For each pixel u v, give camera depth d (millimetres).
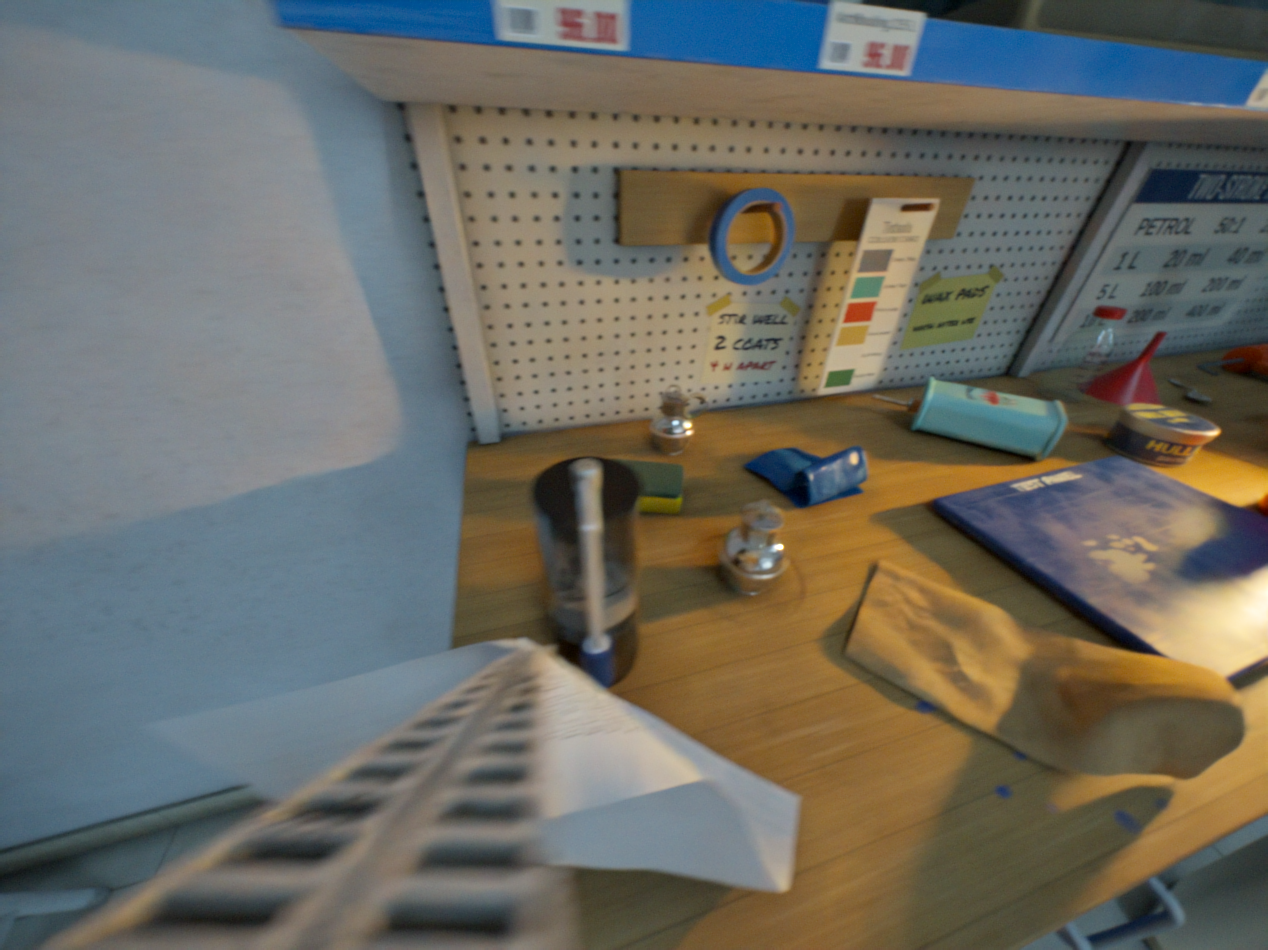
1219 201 791
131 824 911
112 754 802
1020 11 320
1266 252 906
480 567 430
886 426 692
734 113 446
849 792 274
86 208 412
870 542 467
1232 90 363
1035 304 811
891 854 249
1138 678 302
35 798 809
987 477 574
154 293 459
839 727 307
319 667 825
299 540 666
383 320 533
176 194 423
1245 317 1019
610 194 521
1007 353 863
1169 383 860
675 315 627
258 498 612
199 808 945
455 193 479
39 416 491
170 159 409
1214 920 720
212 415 538
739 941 220
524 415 649
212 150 414
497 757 79
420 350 563
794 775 282
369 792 68
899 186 593
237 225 448
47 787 802
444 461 660
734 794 272
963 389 653
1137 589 391
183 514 596
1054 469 592
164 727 168
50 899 780
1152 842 255
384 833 61
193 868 54
